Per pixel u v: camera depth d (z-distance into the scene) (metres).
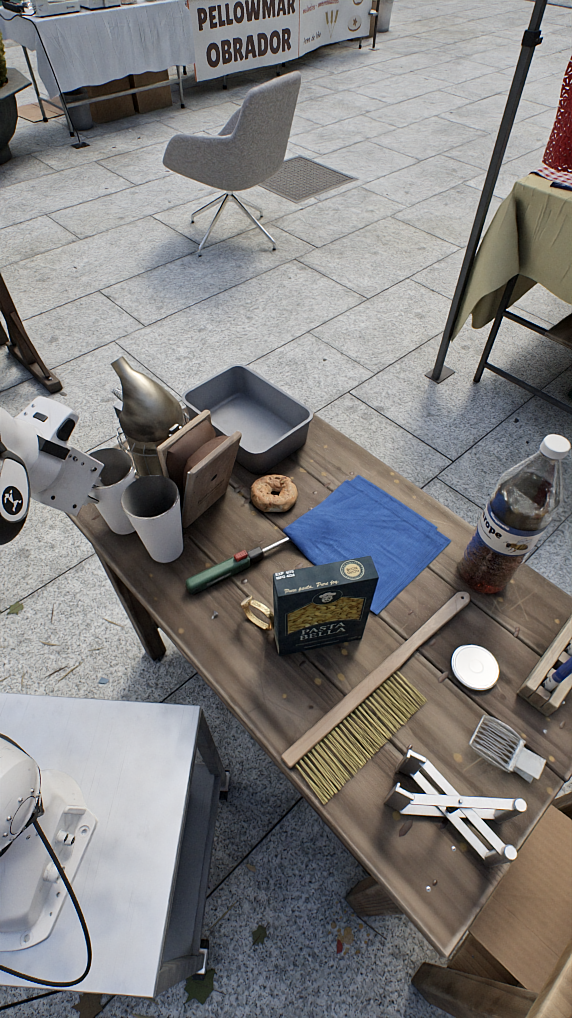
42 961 0.707
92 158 4.068
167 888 0.757
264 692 0.787
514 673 0.809
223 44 4.857
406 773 0.715
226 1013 1.142
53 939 0.721
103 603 1.741
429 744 0.745
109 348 2.592
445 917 0.626
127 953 0.713
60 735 0.883
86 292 2.900
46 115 4.629
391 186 3.817
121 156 4.101
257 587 0.896
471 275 2.066
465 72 5.657
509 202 1.816
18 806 0.509
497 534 0.776
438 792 0.709
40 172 3.891
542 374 2.508
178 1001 1.153
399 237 3.337
